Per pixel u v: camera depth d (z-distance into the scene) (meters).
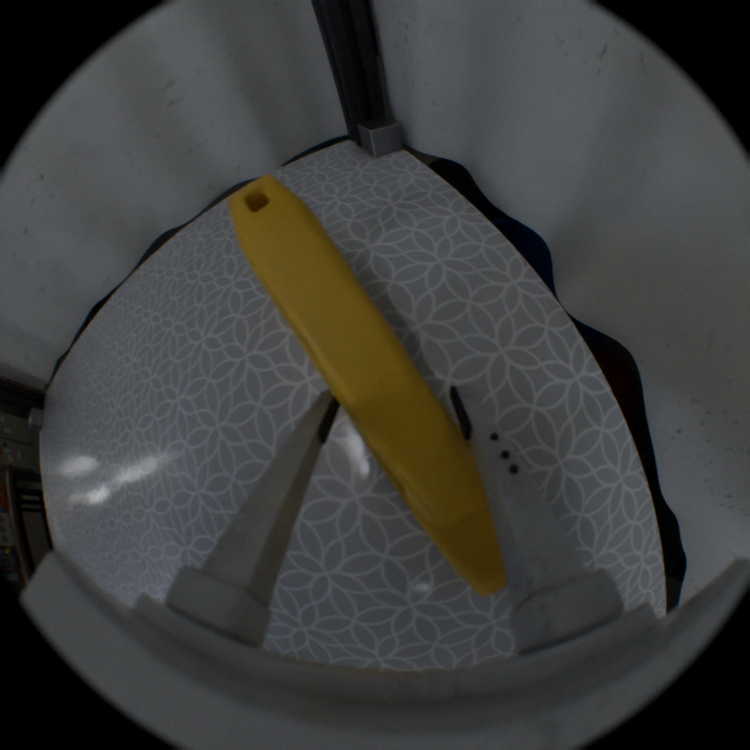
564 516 0.118
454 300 0.167
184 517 0.149
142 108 0.095
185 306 0.207
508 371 0.149
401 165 0.221
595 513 0.114
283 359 0.173
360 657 0.106
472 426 0.085
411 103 0.171
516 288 0.164
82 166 0.100
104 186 0.147
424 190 0.204
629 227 0.075
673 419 0.096
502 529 0.051
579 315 0.146
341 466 0.148
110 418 0.190
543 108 0.083
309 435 0.086
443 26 0.074
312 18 0.090
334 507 0.141
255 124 0.188
